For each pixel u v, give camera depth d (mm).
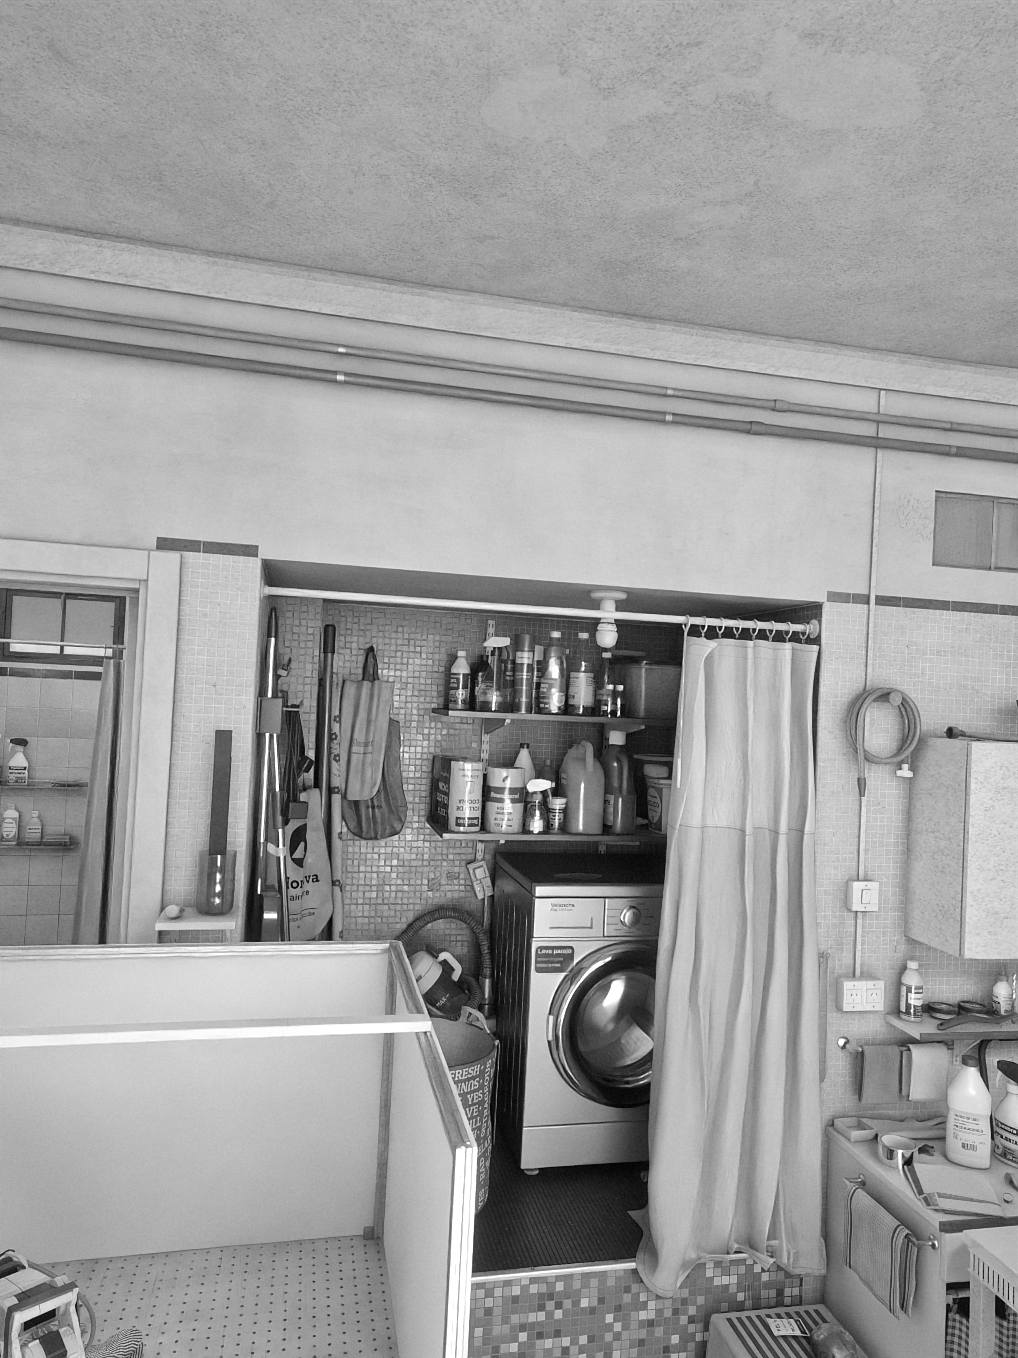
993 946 2372
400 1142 1769
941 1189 2177
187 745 2166
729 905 2471
